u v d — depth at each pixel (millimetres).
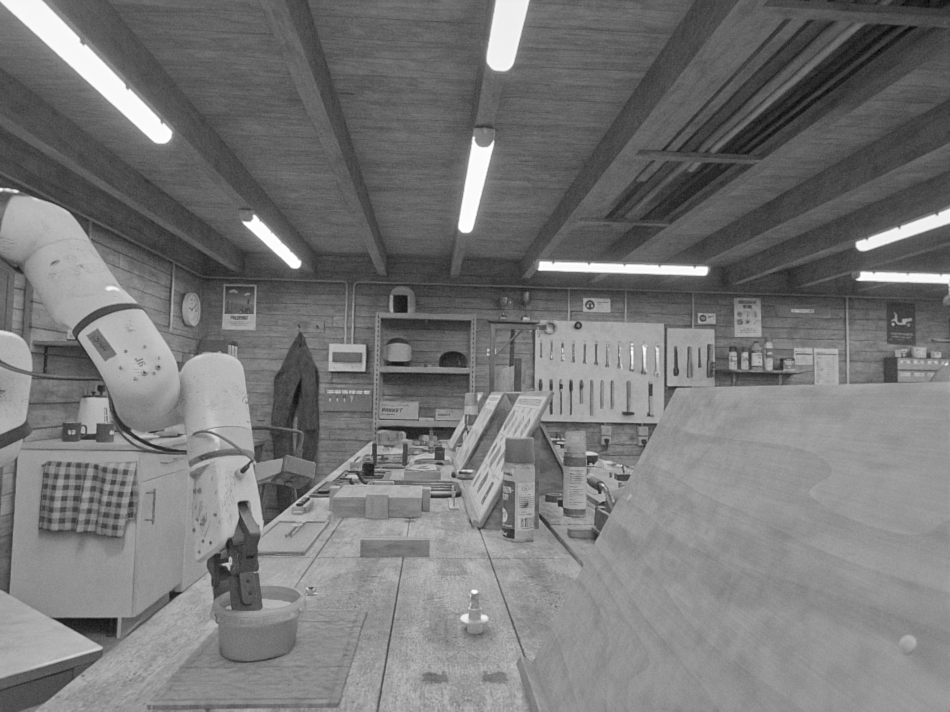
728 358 5581
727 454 488
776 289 5642
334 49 2154
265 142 2973
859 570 306
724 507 452
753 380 5583
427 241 4850
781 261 4663
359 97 2501
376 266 4985
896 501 307
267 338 5345
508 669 660
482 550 1162
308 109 2232
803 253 4387
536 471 1367
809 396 425
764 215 3756
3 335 921
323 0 1886
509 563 1076
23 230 752
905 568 282
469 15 1946
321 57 2129
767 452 437
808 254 4328
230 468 722
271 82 2393
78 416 3206
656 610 465
